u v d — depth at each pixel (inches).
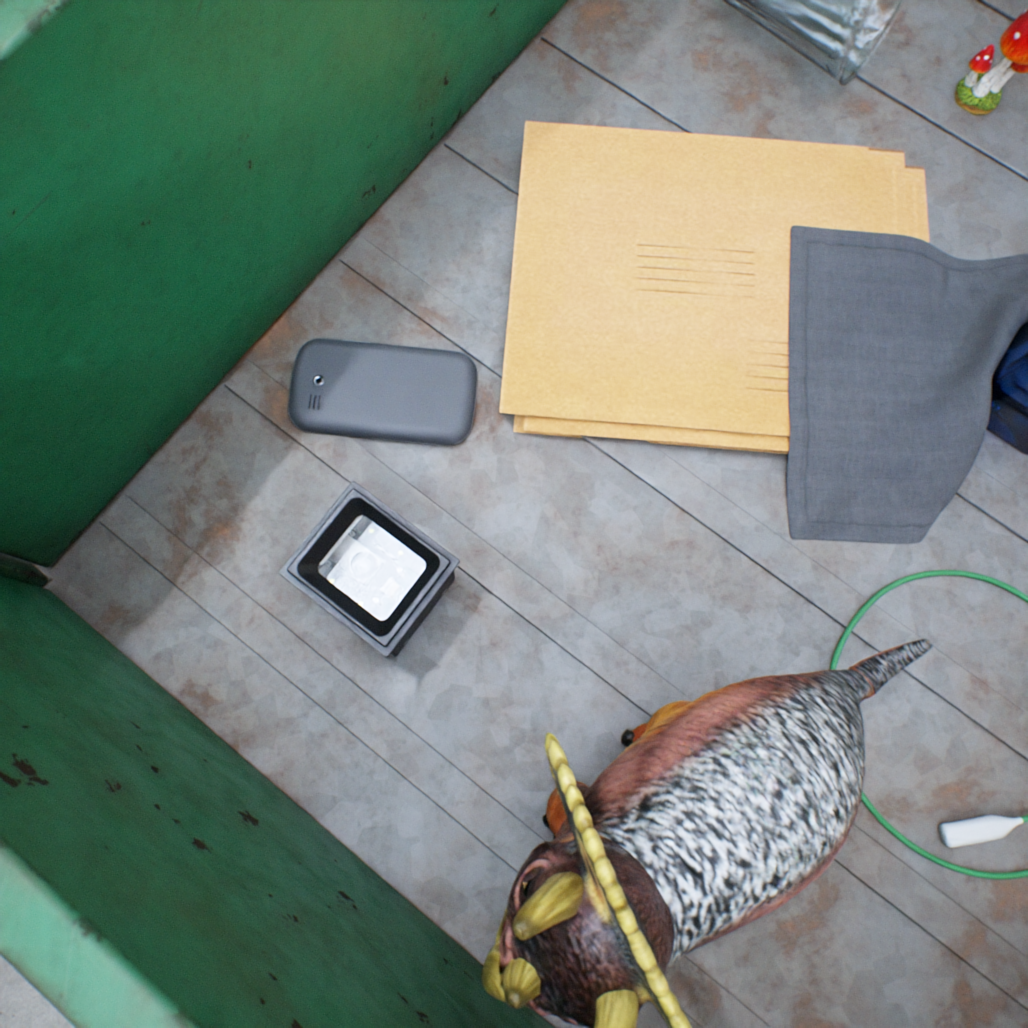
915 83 23.36
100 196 13.81
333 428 20.36
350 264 21.84
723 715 13.95
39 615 16.95
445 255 22.05
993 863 18.30
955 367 20.18
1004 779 18.75
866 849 18.25
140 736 14.70
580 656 19.29
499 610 19.67
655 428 20.36
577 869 12.44
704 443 20.24
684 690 19.22
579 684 19.24
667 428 20.35
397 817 18.49
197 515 20.23
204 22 13.35
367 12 16.65
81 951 8.17
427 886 18.14
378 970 12.90
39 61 11.38
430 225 22.28
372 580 18.85
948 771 18.79
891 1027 17.48
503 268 21.96
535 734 18.96
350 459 20.48
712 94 23.38
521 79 23.48
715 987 17.55
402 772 18.62
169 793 13.21
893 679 19.30
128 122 13.33
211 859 12.04
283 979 10.29
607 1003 11.55
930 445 19.76
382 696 19.16
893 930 17.95
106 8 11.73
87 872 9.18
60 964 8.14
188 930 9.66
